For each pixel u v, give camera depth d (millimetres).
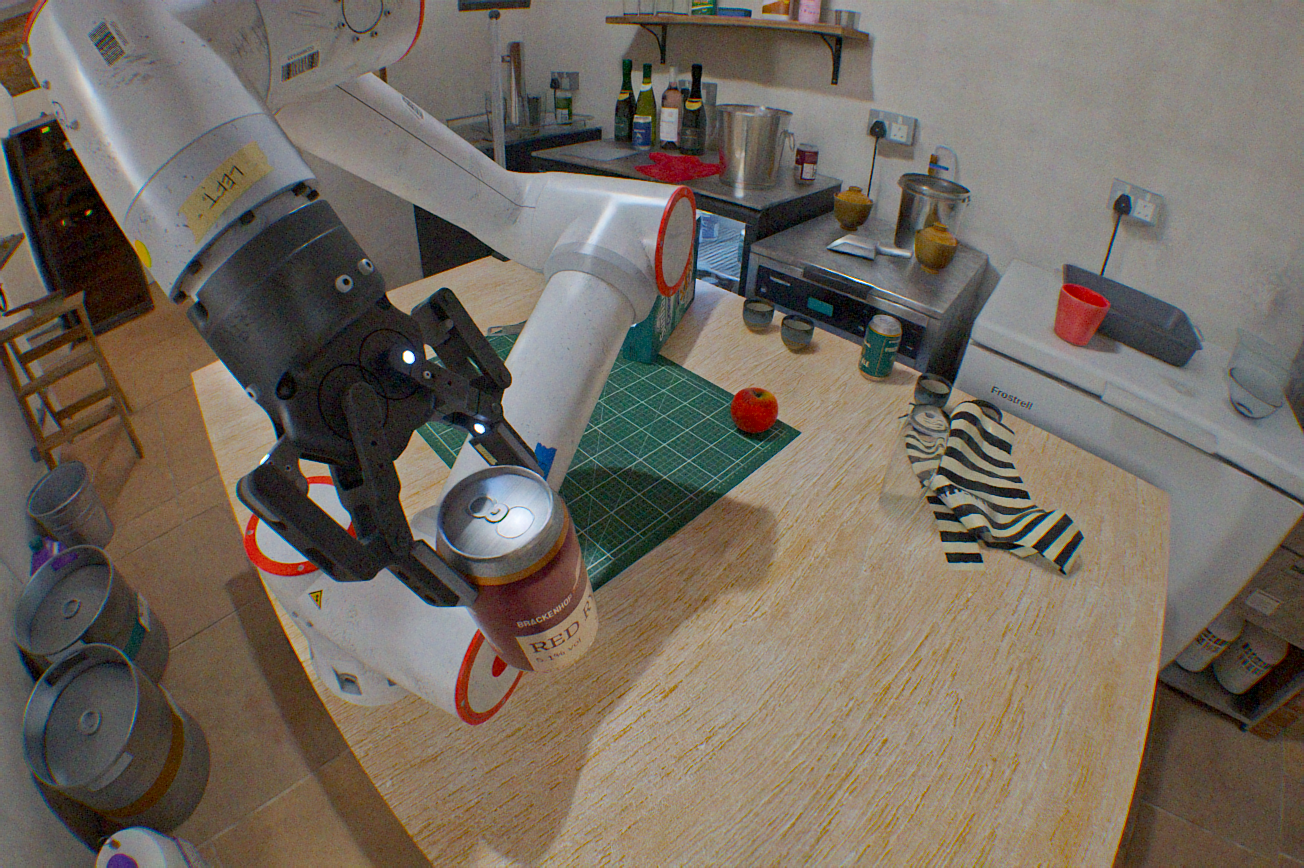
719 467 810
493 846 374
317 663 463
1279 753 756
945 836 373
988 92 1299
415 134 397
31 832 403
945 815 391
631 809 416
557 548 237
